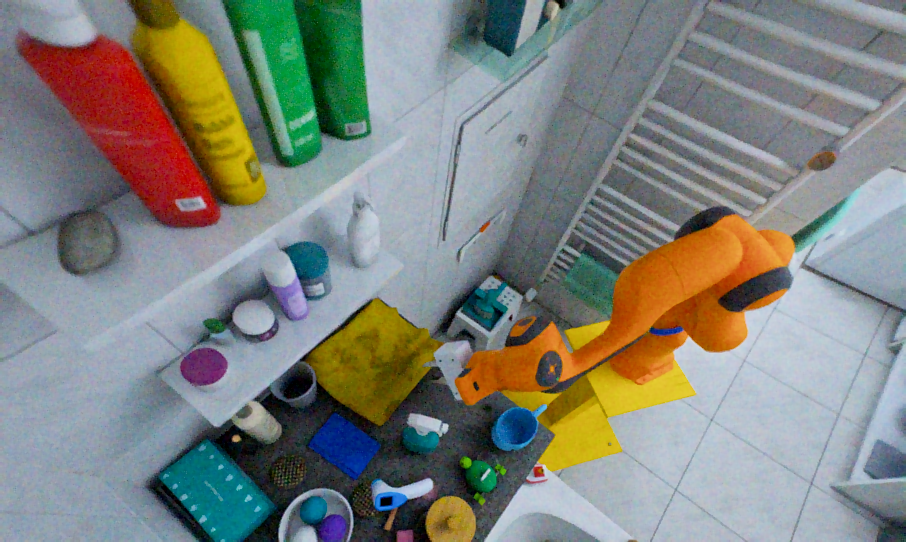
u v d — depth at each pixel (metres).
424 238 1.237
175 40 0.367
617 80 1.303
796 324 2.363
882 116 0.990
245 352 0.744
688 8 1.117
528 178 1.710
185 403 0.829
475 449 1.053
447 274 1.642
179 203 0.451
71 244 0.425
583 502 1.260
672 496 1.867
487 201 1.436
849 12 0.924
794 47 1.057
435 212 1.185
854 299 2.474
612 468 1.892
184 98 0.391
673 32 1.160
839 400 2.173
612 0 1.196
